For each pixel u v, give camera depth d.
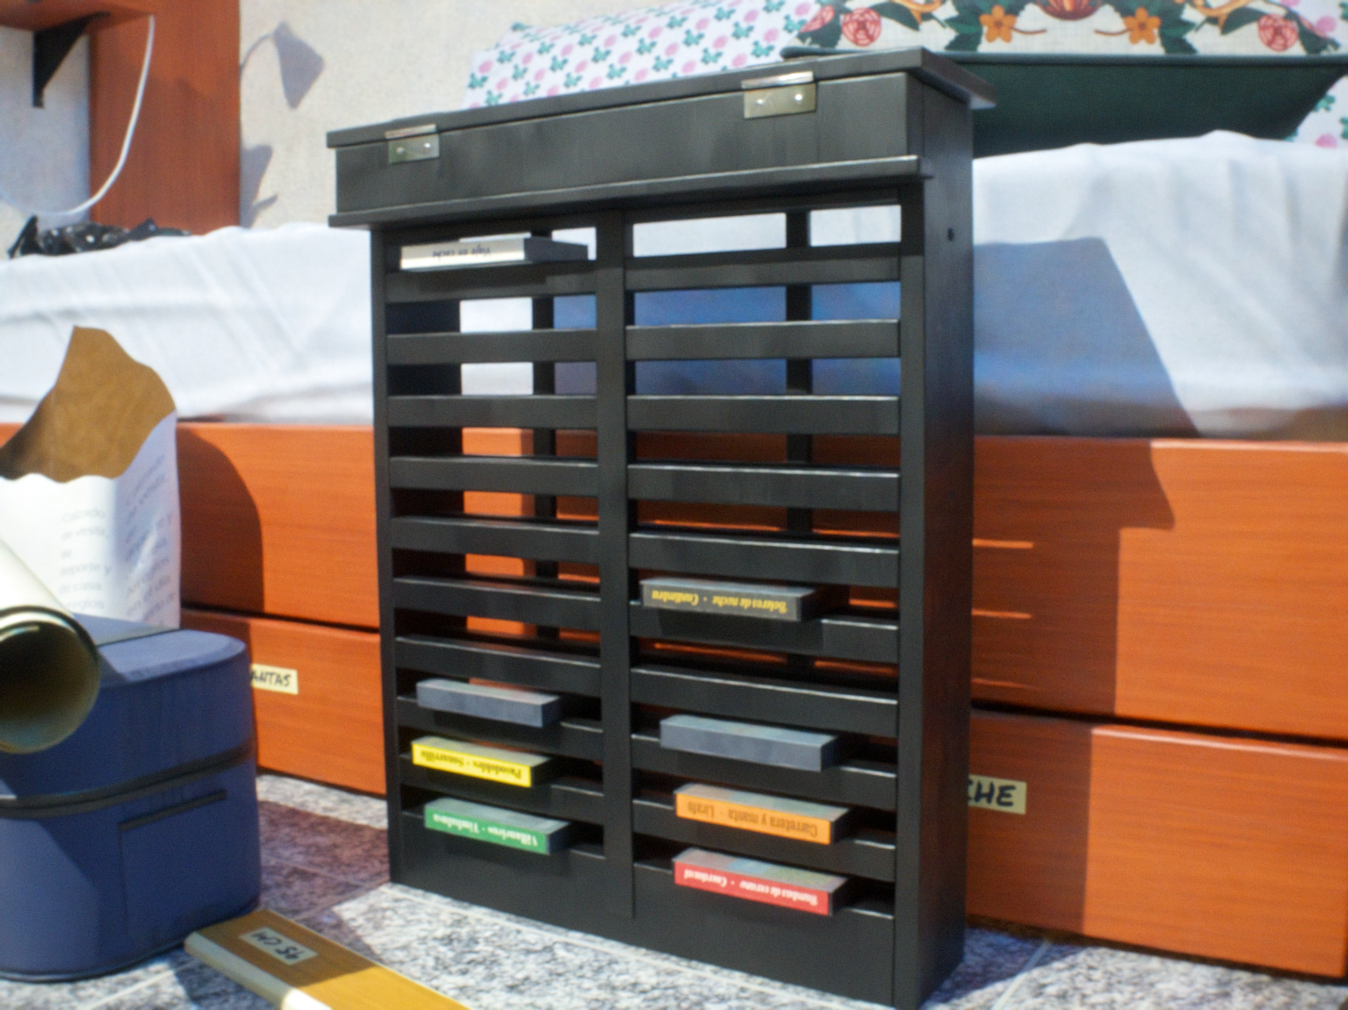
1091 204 0.860
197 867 0.870
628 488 0.849
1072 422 0.879
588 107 0.807
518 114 0.835
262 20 2.515
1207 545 0.811
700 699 0.833
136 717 0.830
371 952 0.866
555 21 2.159
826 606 0.806
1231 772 0.794
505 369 1.119
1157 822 0.820
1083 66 0.967
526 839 0.894
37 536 1.135
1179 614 0.823
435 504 0.999
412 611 0.982
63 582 1.118
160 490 1.156
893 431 0.753
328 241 1.214
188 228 2.469
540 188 0.830
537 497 0.960
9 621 0.672
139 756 0.832
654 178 0.787
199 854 0.871
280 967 0.814
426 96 2.313
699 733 0.817
